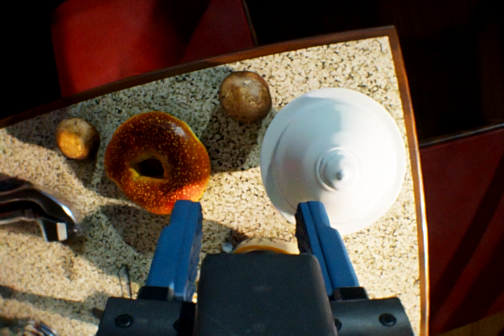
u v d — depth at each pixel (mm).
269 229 368
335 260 119
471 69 989
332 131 251
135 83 367
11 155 397
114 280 399
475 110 1004
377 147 255
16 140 394
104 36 647
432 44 997
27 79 1014
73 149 352
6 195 384
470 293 624
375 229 355
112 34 644
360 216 273
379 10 1005
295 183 265
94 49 652
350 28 1024
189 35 628
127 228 388
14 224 410
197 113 362
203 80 357
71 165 387
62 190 393
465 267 619
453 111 1015
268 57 347
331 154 246
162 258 118
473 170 596
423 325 363
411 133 340
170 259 118
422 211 348
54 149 388
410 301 360
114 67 652
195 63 357
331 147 247
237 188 367
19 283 422
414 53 1009
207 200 372
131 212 385
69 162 387
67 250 403
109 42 647
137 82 367
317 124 259
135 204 383
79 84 665
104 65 654
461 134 615
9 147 396
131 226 387
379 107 268
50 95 1137
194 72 357
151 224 383
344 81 341
